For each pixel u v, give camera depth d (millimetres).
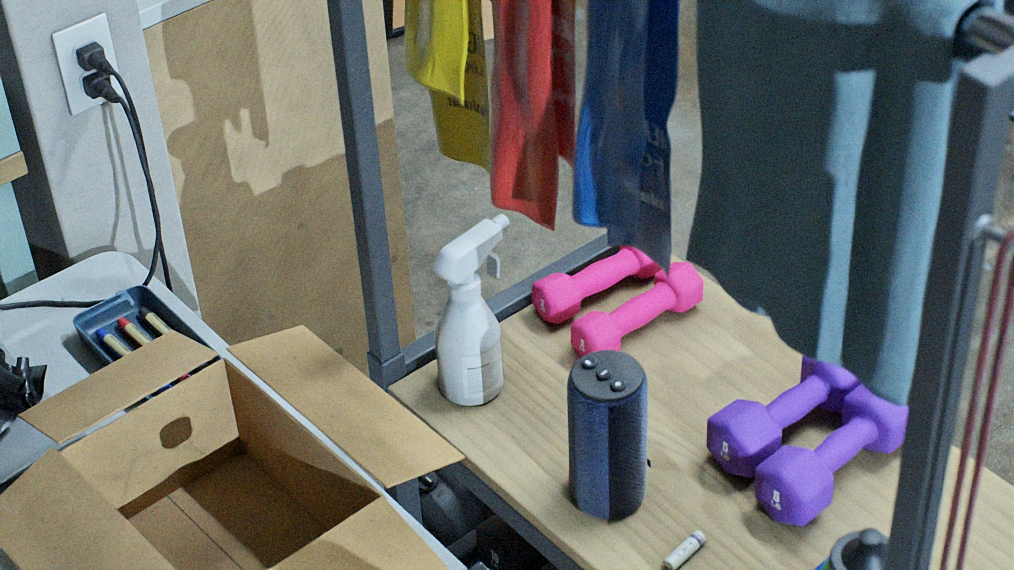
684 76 3744
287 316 2775
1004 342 1105
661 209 1484
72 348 2047
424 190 3472
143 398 1945
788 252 1292
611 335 1849
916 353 1147
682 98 3682
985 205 1055
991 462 2858
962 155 1032
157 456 1815
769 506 1686
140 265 2159
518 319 1936
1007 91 1004
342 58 1606
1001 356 1113
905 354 1242
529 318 1936
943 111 1105
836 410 1783
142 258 2274
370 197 1709
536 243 3333
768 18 1194
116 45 2084
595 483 1673
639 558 1668
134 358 1845
